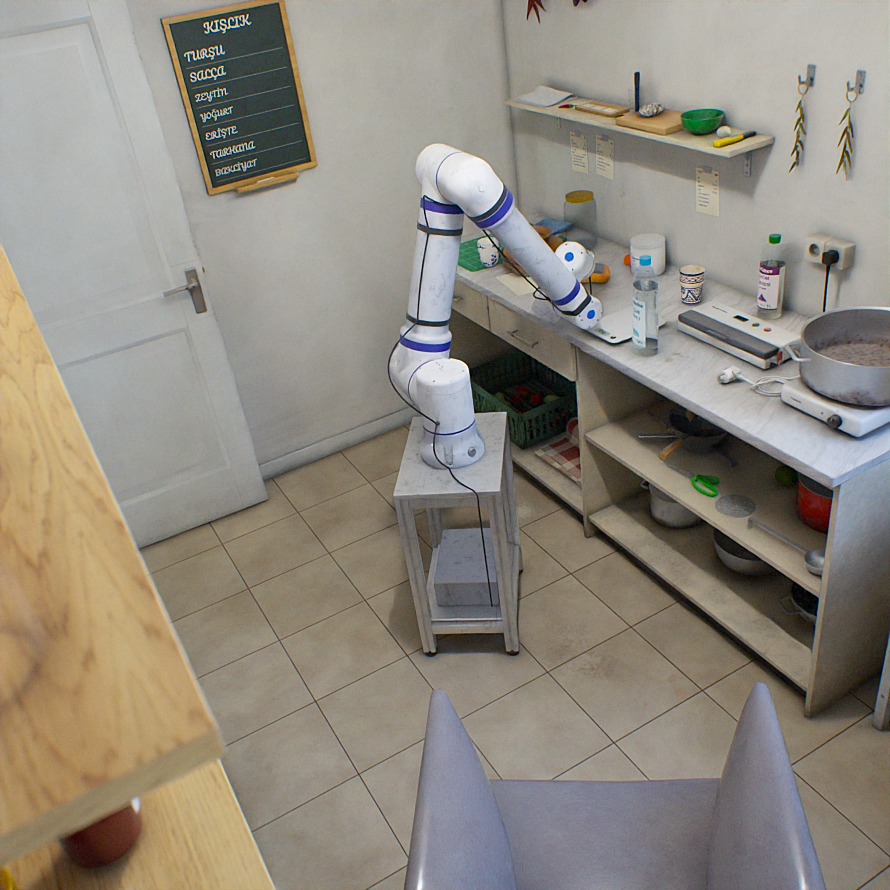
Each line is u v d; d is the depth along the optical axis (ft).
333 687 9.549
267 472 13.041
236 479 12.247
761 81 8.565
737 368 8.234
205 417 11.671
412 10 11.243
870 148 7.808
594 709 8.863
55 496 2.150
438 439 8.721
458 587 9.479
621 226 11.263
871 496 7.278
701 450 9.634
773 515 8.637
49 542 1.992
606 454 10.583
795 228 8.853
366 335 12.918
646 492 11.137
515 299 10.415
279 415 12.781
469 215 8.037
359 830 8.074
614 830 5.970
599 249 11.361
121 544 1.951
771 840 5.042
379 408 13.570
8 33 8.869
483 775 5.903
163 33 9.997
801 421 7.583
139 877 2.448
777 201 8.928
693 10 8.978
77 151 9.613
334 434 13.374
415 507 8.625
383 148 11.834
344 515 12.112
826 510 8.170
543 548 11.007
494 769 8.433
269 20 10.446
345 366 12.967
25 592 1.853
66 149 9.556
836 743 8.190
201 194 10.944
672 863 5.740
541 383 13.714
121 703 1.557
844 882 7.125
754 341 8.440
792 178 8.663
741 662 9.119
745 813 5.284
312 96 11.093
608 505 10.992
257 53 10.536
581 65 10.804
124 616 1.749
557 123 11.627
